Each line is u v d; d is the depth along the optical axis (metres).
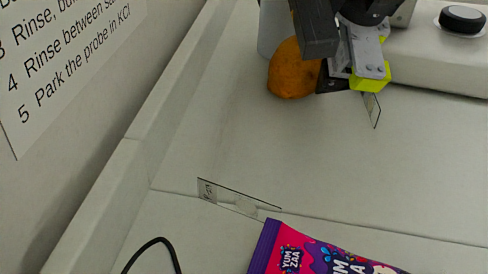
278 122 0.439
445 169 0.391
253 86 0.491
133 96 0.388
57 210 0.282
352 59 0.355
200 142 0.410
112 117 0.349
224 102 0.464
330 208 0.350
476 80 0.456
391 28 0.500
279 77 0.440
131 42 0.365
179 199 0.353
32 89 0.233
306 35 0.330
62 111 0.270
